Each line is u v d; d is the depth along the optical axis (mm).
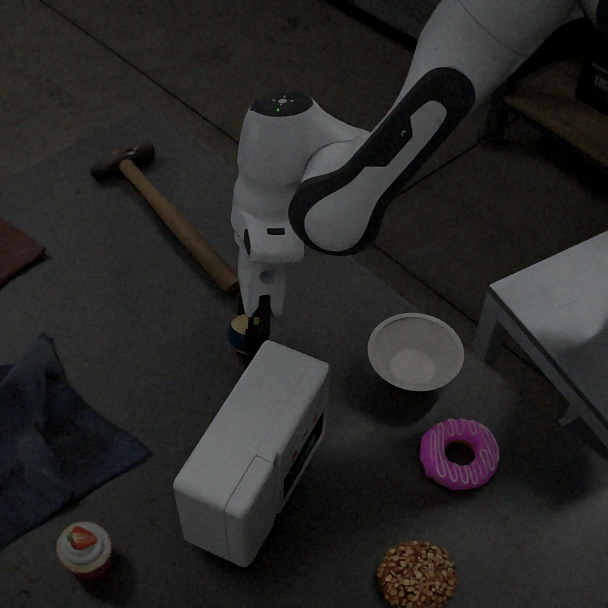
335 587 1046
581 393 1235
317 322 1310
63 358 1255
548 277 1370
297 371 1046
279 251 1060
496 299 1352
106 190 1480
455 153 2873
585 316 1321
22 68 3146
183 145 1557
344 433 1189
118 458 1151
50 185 1487
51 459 1136
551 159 2874
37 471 1105
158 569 1055
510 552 1078
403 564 1046
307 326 1304
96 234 1414
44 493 1099
